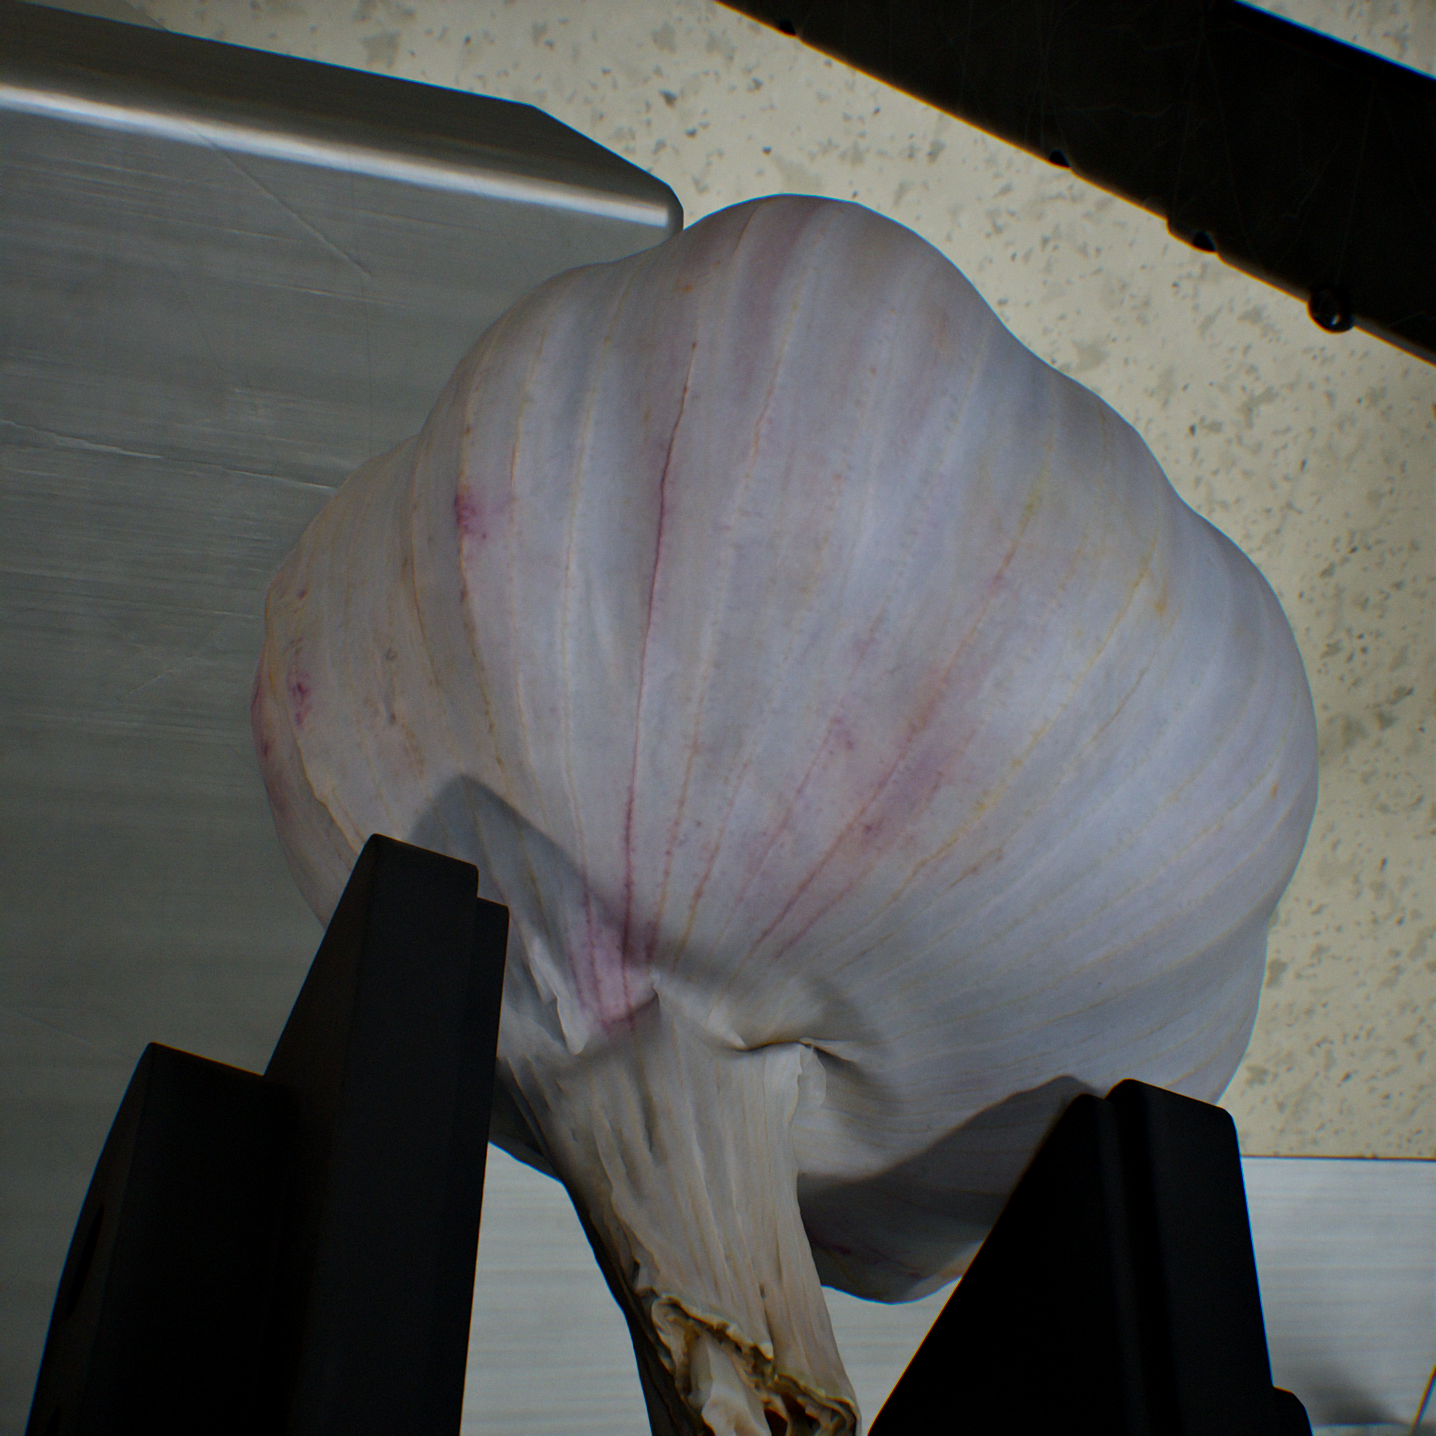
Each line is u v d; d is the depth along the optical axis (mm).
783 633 171
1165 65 813
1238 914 181
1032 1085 180
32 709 307
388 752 180
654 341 176
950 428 175
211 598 311
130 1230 155
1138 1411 160
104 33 309
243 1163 160
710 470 171
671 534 172
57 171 289
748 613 171
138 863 318
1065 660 173
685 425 173
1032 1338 174
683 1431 155
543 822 175
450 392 184
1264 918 185
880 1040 177
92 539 303
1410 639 1667
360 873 170
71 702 308
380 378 311
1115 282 1502
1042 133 860
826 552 171
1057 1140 179
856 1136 180
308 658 185
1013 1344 176
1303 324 1562
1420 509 1638
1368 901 1722
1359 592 1640
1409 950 1749
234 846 322
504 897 176
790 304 175
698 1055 172
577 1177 164
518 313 184
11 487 298
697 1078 170
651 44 1351
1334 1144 1777
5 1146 323
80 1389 148
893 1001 176
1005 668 171
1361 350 1584
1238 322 1543
